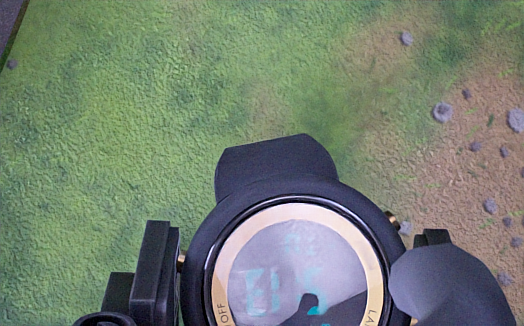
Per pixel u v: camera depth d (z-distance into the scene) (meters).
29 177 0.301
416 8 0.307
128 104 0.303
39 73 0.304
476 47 0.305
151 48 0.305
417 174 0.301
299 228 0.239
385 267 0.237
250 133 0.302
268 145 0.264
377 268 0.238
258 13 0.307
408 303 0.096
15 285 0.297
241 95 0.304
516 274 0.298
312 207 0.239
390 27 0.306
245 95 0.304
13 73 0.304
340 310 0.237
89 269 0.297
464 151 0.302
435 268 0.087
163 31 0.306
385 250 0.239
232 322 0.236
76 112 0.303
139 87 0.304
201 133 0.302
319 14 0.307
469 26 0.306
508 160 0.301
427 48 0.305
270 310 0.237
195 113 0.303
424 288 0.086
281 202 0.239
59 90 0.304
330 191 0.240
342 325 0.237
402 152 0.302
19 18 0.305
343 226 0.239
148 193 0.300
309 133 0.302
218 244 0.237
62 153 0.301
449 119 0.303
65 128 0.302
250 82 0.304
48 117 0.303
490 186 0.301
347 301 0.237
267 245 0.239
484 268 0.087
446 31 0.306
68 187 0.300
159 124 0.303
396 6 0.307
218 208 0.241
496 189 0.300
